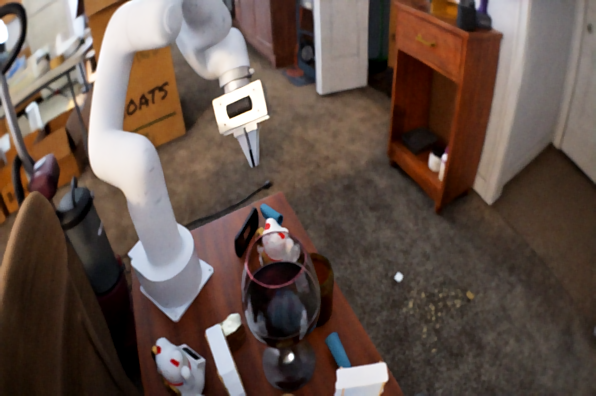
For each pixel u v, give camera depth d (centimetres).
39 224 33.6
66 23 319.6
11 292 23.0
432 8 112.6
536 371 84.0
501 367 90.1
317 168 177.1
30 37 290.6
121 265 95.5
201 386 45.1
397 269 127.7
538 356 88.2
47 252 33.7
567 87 157.3
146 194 46.6
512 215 140.8
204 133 213.9
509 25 105.6
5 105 50.9
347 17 210.2
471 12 94.3
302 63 272.2
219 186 172.6
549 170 164.7
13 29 306.1
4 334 19.2
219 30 57.0
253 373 49.4
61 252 39.2
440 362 97.5
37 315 26.4
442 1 113.1
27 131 289.7
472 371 92.3
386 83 231.2
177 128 210.0
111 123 49.2
